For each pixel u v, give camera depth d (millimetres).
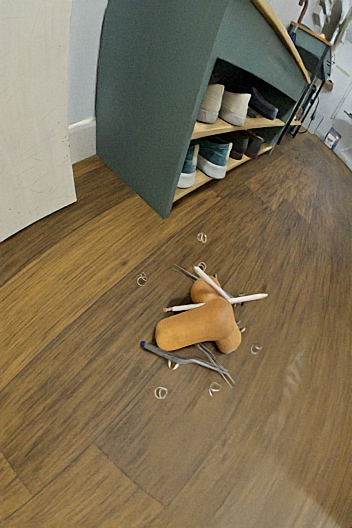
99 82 341
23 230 330
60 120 242
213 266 426
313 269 545
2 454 132
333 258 633
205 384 300
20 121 187
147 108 310
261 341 368
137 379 275
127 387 265
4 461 128
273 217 607
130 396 259
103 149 471
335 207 962
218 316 262
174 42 202
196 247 439
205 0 133
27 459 151
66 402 223
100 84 343
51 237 345
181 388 287
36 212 329
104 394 249
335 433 289
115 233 395
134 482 191
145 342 280
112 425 229
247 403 298
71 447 191
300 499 199
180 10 159
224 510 187
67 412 216
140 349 300
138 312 330
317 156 1619
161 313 341
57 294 298
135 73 276
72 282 318
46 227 351
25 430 174
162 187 399
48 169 290
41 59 142
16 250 305
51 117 225
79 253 349
